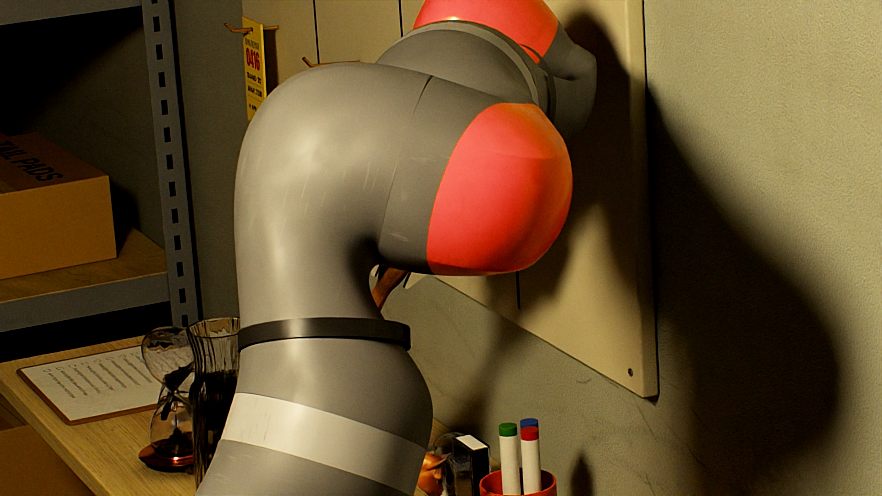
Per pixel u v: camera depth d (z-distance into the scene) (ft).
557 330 7.951
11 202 11.356
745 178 6.831
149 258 11.608
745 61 6.725
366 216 5.561
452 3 6.764
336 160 5.548
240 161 5.684
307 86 5.634
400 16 8.677
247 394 5.533
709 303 7.138
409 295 9.220
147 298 11.372
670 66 7.109
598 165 7.489
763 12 6.597
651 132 7.281
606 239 7.524
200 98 11.083
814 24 6.379
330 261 5.545
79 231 11.533
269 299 5.535
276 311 5.519
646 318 7.429
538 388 8.314
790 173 6.611
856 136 6.290
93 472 8.847
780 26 6.531
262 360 5.521
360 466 5.436
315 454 5.414
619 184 7.385
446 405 9.074
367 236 5.589
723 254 7.015
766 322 6.861
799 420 6.789
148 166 11.995
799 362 6.736
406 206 5.541
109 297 11.295
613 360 7.621
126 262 11.568
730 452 7.176
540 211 5.608
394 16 8.732
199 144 11.209
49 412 9.481
